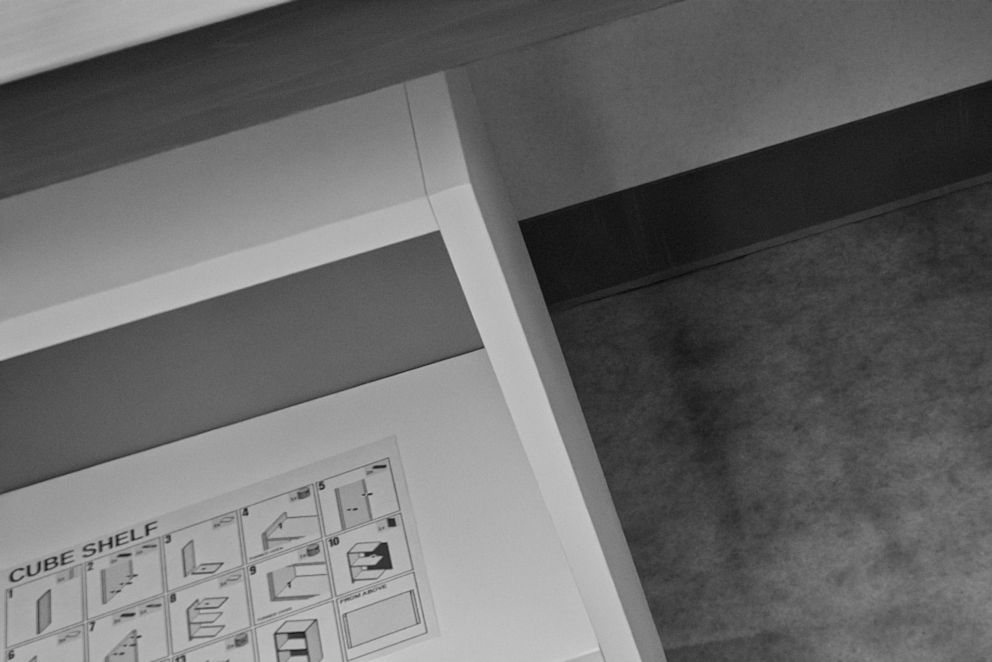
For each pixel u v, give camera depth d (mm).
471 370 942
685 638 1207
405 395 937
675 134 1389
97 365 897
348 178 618
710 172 1420
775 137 1417
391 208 602
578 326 1455
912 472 1280
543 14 483
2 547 906
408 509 876
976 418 1307
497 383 931
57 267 609
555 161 1377
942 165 1478
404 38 477
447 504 874
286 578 857
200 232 610
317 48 472
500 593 828
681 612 1224
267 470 914
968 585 1199
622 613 782
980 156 1482
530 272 888
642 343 1427
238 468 918
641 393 1386
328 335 923
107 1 418
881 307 1410
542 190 1393
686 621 1218
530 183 1385
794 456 1310
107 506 915
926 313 1396
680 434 1347
